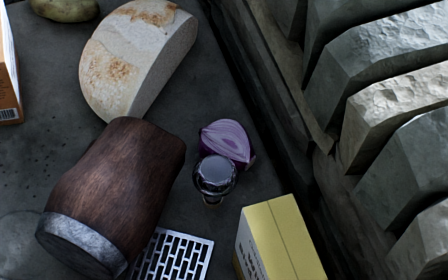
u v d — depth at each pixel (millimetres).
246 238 923
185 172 1108
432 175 809
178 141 1002
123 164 966
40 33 1199
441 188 816
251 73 1188
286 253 882
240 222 932
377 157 867
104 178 950
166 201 1087
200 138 1082
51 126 1129
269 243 886
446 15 915
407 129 815
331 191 1042
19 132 1121
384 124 849
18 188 1083
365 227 971
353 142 914
